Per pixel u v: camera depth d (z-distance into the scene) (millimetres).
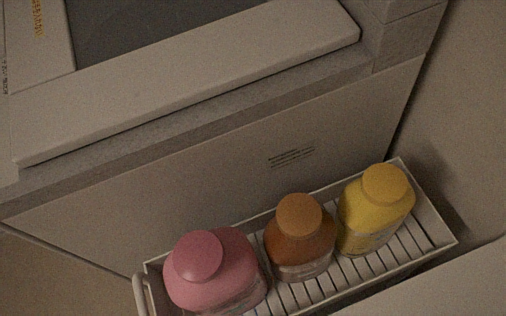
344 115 526
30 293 1392
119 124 413
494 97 437
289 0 472
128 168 436
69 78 448
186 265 382
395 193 415
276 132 495
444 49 488
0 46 492
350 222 461
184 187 524
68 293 1376
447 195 619
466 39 445
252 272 424
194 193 550
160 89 423
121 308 1328
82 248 560
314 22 448
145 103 416
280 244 433
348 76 450
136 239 606
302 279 562
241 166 536
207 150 468
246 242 436
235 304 480
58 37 488
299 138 532
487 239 559
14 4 534
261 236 629
